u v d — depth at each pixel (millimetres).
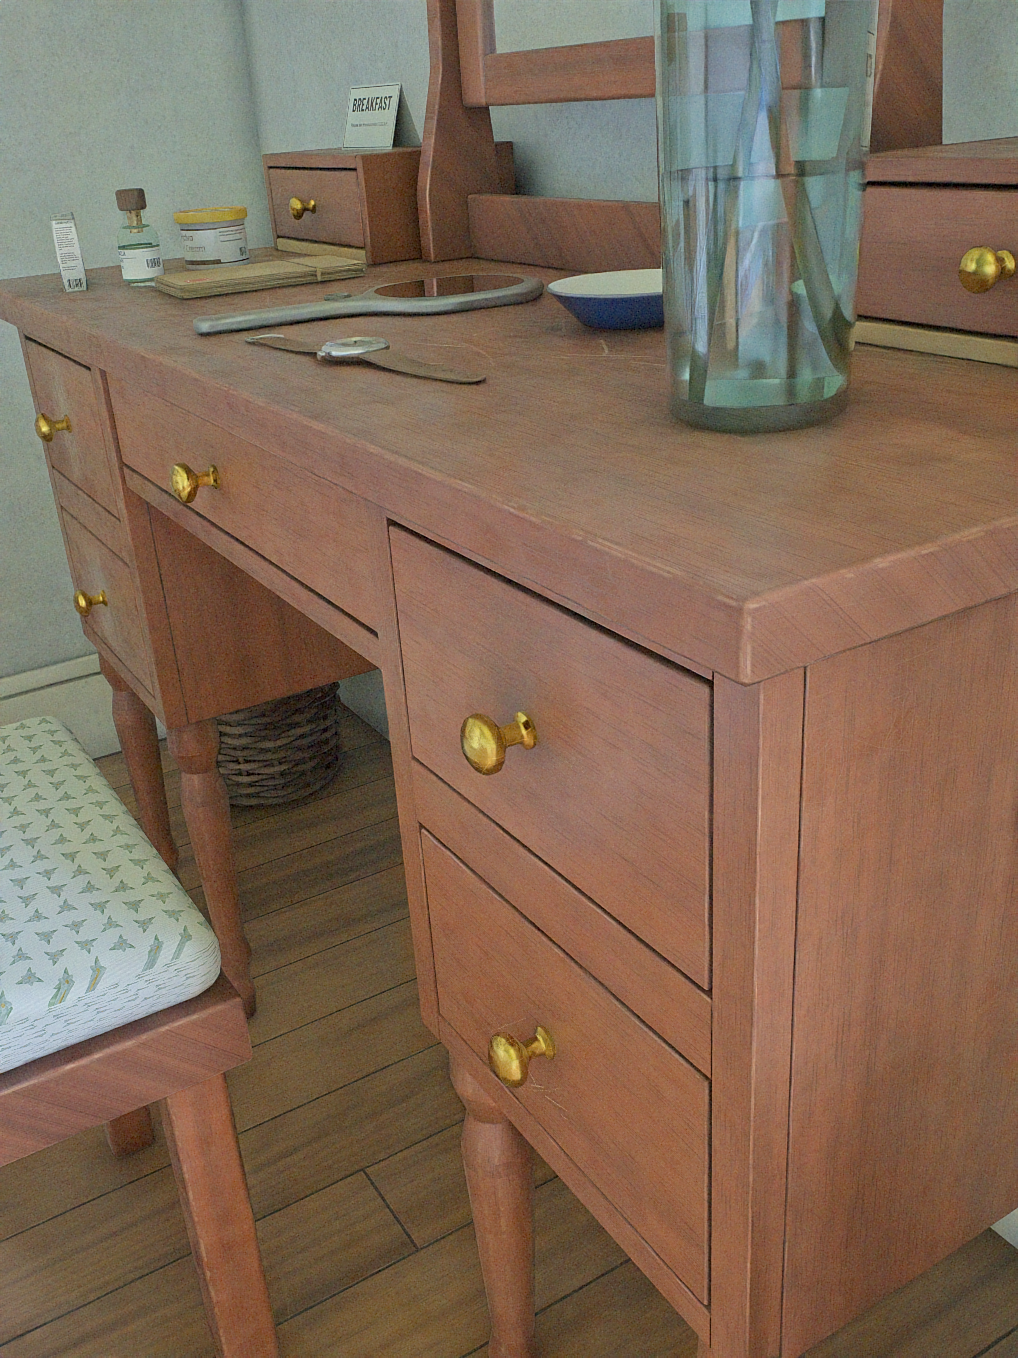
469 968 698
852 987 496
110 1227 1118
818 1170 526
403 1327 1009
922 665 454
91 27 1633
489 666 579
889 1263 583
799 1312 555
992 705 484
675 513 449
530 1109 678
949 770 483
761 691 416
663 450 526
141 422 995
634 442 541
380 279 1087
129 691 1424
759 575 388
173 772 1885
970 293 632
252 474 803
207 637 1176
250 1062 1300
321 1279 1055
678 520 441
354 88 1281
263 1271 881
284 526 778
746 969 465
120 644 1265
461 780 640
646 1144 572
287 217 1320
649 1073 551
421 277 1081
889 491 456
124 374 885
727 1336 555
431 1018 773
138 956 744
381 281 1074
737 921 462
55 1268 1082
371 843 1669
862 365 651
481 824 634
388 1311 1023
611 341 756
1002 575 428
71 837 864
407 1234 1091
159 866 831
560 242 1056
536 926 615
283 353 790
